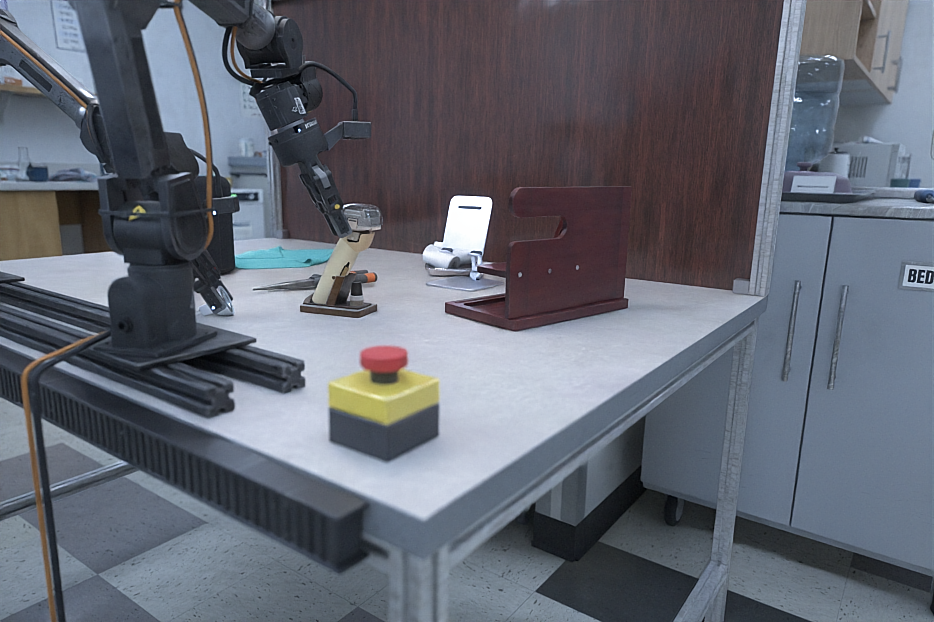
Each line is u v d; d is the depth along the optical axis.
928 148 3.795
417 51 1.668
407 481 0.488
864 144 3.486
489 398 0.667
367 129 0.967
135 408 0.632
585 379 0.734
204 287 0.954
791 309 1.508
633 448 2.006
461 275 1.411
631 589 1.626
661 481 1.814
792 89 1.180
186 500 2.015
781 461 1.617
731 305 1.161
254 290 1.194
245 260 1.585
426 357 0.808
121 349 0.672
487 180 1.607
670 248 1.367
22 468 2.210
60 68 0.959
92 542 1.788
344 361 0.785
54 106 3.986
